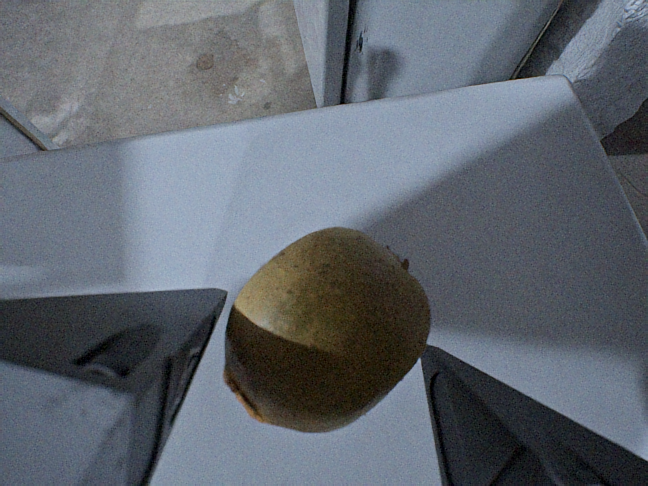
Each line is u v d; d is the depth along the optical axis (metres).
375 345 0.086
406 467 0.167
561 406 0.176
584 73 0.898
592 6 0.874
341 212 0.205
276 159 0.215
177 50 1.395
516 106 0.229
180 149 0.216
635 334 0.187
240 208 0.205
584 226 0.205
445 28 0.918
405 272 0.099
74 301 0.070
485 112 0.227
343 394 0.085
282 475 0.165
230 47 1.403
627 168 1.267
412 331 0.091
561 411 0.175
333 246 0.095
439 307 0.190
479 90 0.232
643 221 1.206
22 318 0.058
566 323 0.188
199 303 0.091
